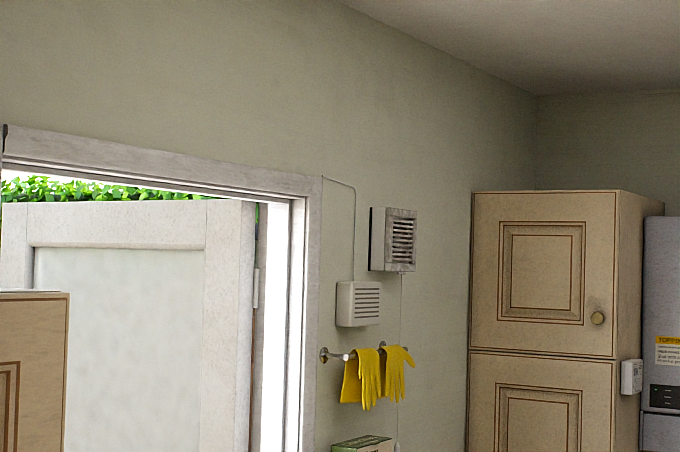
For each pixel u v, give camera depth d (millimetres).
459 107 3012
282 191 2173
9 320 1235
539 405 2955
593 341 2884
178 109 1885
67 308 1321
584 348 2896
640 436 3085
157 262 2459
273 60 2156
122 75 1753
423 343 2811
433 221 2861
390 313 2637
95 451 2553
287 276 2273
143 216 2459
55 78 1619
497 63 3057
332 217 2376
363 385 2337
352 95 2453
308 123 2280
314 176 2305
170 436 2409
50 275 2679
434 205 2866
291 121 2219
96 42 1698
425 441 2828
